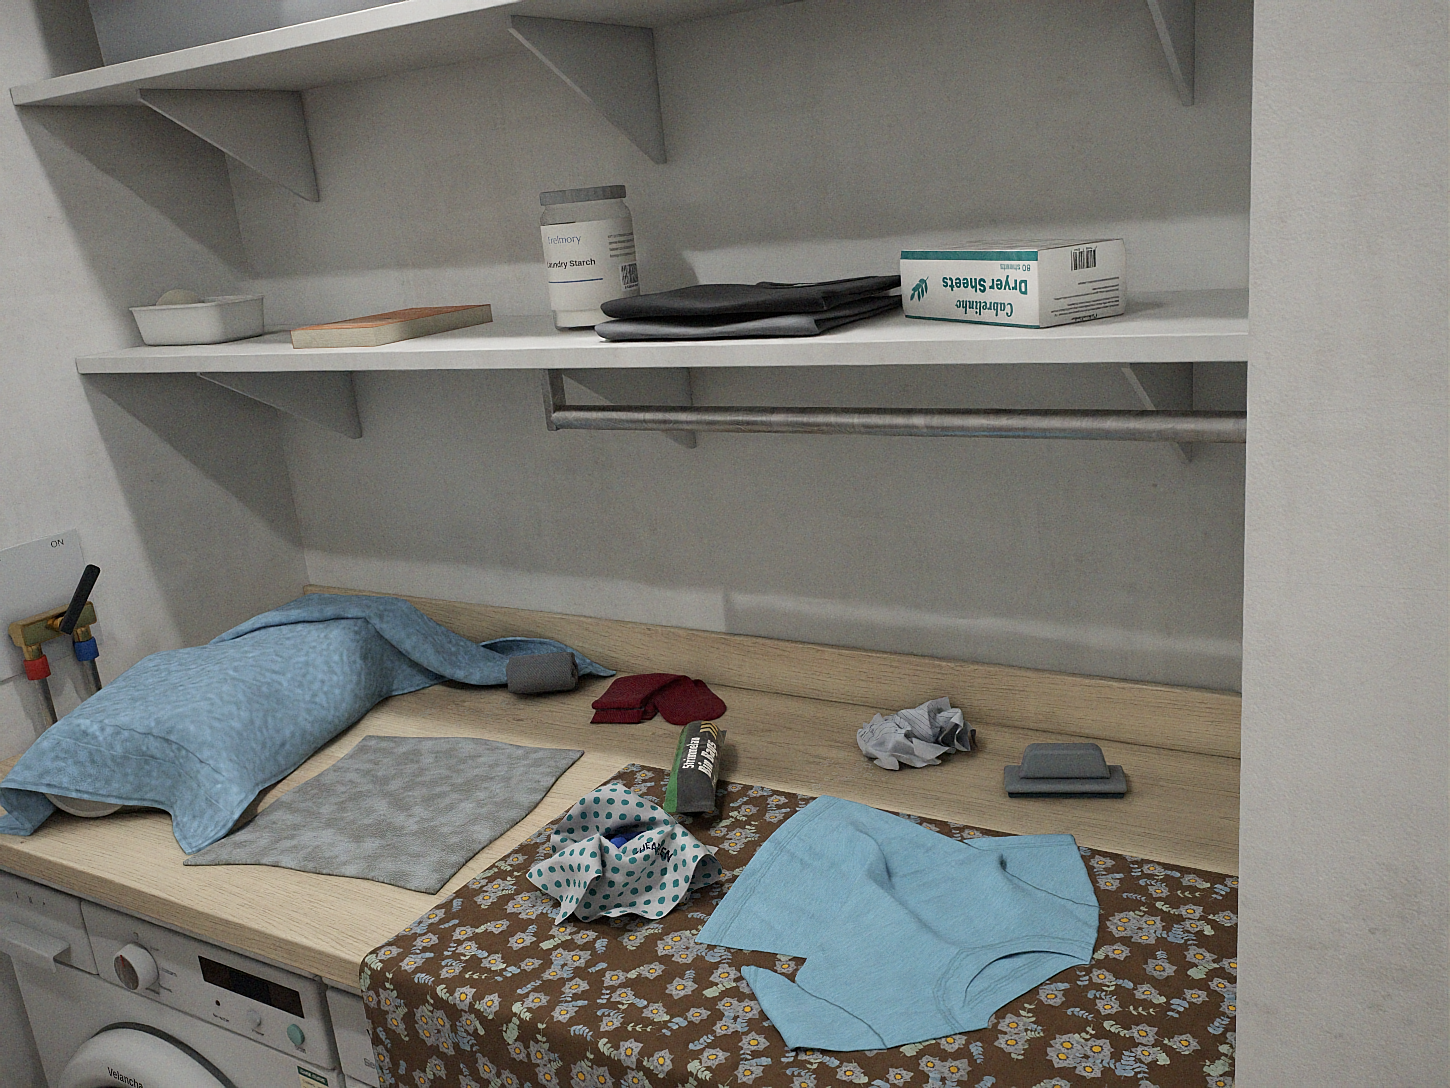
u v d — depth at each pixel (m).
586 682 1.678
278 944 1.153
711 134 1.424
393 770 1.459
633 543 1.653
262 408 1.919
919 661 1.462
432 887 1.195
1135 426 0.982
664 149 1.453
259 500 1.924
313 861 1.265
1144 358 0.956
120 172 1.699
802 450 1.481
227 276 1.851
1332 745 0.471
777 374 1.469
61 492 1.656
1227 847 1.142
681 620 1.649
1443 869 0.463
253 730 1.437
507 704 1.630
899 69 1.293
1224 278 1.192
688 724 1.390
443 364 1.326
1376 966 0.487
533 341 1.313
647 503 1.622
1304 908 0.495
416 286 1.718
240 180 1.834
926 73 1.280
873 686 1.504
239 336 1.667
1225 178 1.167
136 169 1.718
